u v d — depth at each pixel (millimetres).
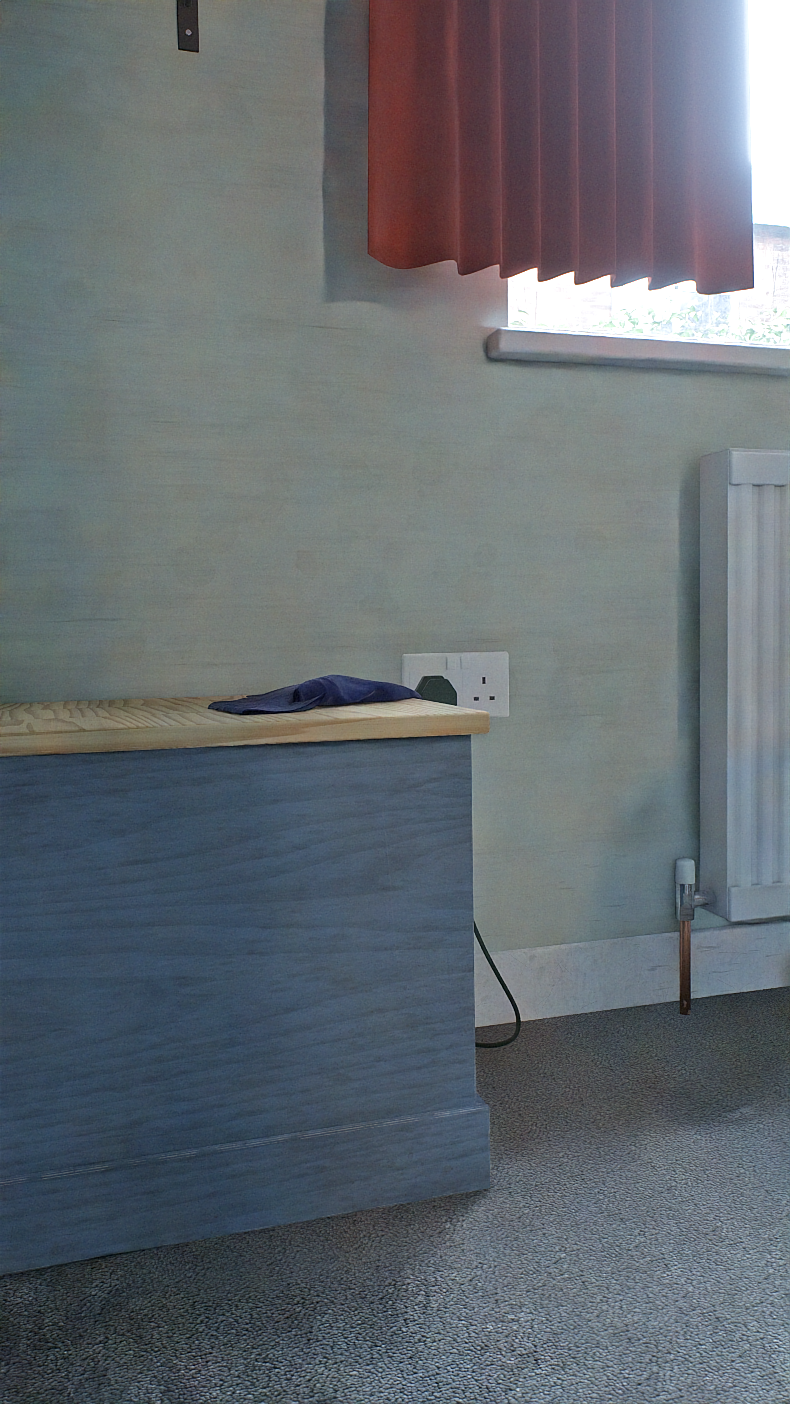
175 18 1292
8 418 1262
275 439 1354
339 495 1381
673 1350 809
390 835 1005
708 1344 815
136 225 1291
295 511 1366
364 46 1359
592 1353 807
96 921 931
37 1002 921
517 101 1328
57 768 915
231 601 1349
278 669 1371
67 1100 932
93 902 930
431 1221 989
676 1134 1149
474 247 1330
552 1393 765
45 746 890
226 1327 844
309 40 1339
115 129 1279
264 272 1338
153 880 943
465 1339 825
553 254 1359
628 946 1523
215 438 1332
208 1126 969
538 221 1316
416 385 1403
